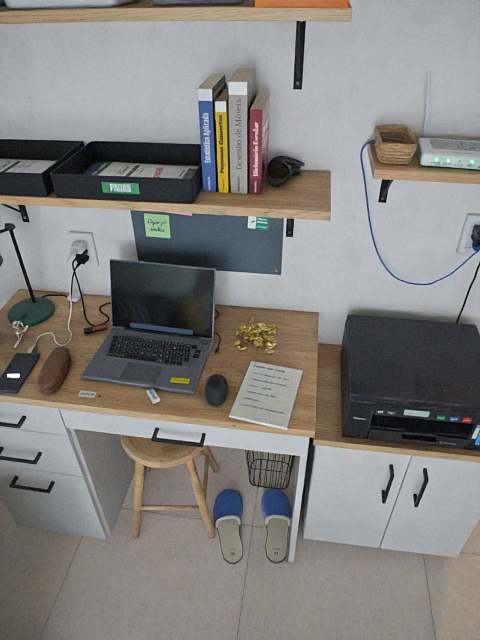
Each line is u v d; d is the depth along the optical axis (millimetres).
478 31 1028
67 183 1122
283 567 1635
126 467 1843
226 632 1475
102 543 1710
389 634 1461
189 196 1095
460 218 1292
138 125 1273
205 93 1023
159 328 1445
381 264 1414
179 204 1108
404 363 1294
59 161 1192
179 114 1239
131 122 1270
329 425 1344
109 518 1703
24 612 1524
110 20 912
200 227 1419
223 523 1755
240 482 1906
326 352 1590
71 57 1191
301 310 1560
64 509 1627
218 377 1270
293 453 1248
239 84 1002
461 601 1532
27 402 1271
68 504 1600
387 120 1170
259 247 1430
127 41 1150
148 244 1483
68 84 1233
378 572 1614
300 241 1410
